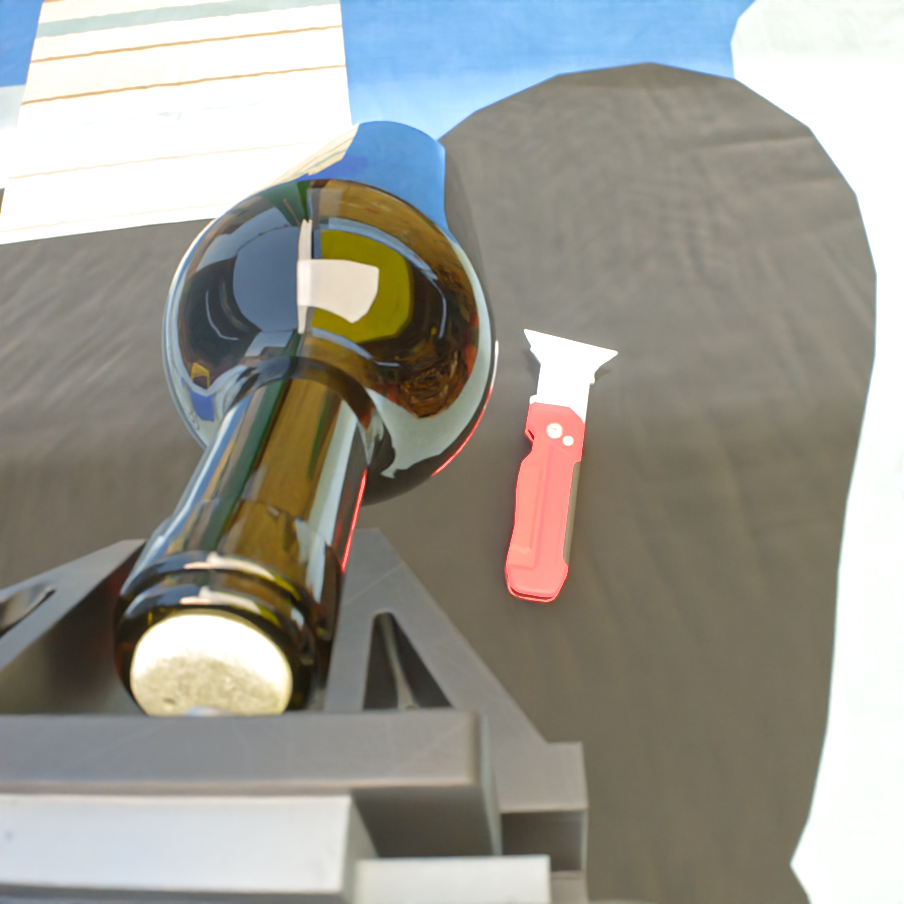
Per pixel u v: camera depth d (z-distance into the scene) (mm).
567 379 527
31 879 69
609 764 452
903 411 534
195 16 678
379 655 118
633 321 561
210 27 672
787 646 476
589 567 495
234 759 73
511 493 513
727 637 478
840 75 652
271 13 678
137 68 655
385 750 73
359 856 74
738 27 672
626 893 426
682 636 479
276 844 70
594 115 633
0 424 533
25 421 534
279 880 68
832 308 565
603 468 519
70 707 106
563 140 623
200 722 76
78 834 72
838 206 599
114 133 628
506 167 612
